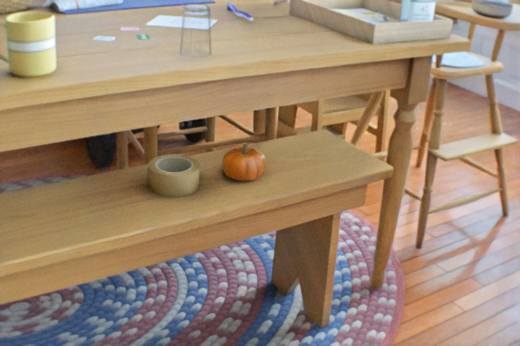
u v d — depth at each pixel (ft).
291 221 4.687
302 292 5.520
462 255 6.584
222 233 4.364
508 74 11.259
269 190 4.500
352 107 8.251
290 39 4.494
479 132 9.993
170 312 5.440
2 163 7.938
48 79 3.389
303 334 5.280
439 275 6.222
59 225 3.882
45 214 3.992
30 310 5.291
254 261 6.258
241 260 6.261
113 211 4.091
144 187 4.425
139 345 5.016
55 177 7.636
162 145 8.763
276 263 5.804
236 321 5.389
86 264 3.852
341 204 4.917
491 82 6.853
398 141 5.280
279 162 4.941
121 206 4.158
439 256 6.548
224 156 4.615
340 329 5.363
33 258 3.554
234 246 6.488
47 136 3.613
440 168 8.609
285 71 4.064
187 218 4.076
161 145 8.761
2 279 3.563
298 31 4.745
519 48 10.935
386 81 4.902
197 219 4.108
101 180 4.481
